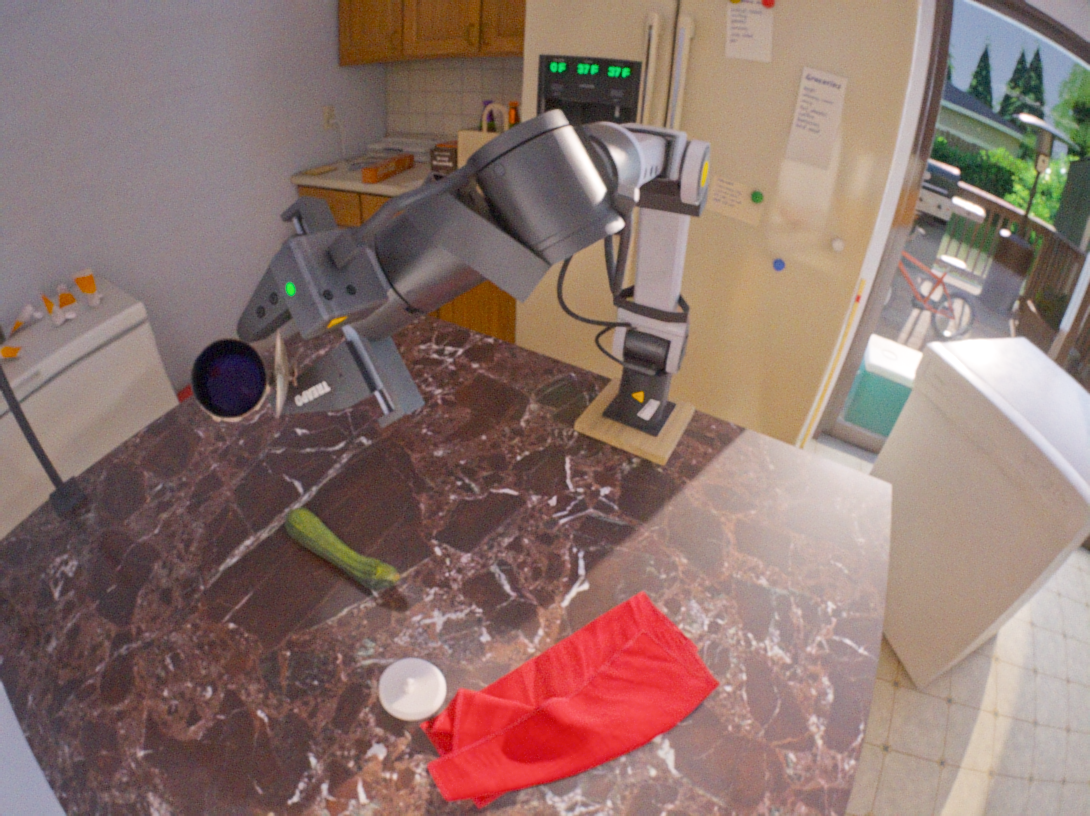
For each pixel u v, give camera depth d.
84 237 1.236
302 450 0.687
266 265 2.045
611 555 0.581
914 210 1.480
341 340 0.928
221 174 1.661
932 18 1.015
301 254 0.199
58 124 0.961
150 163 1.364
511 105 1.500
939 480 1.094
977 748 0.955
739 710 0.427
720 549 0.591
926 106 1.223
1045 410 0.881
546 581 0.549
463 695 0.425
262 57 1.564
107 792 0.267
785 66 0.844
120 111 1.159
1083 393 0.975
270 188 1.902
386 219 0.194
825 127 0.868
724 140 1.002
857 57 0.754
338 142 2.118
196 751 0.340
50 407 0.908
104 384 1.052
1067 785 0.683
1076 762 0.738
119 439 1.136
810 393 1.211
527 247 0.249
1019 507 0.841
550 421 0.770
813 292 1.080
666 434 0.734
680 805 0.353
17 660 0.333
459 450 0.709
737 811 0.344
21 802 0.152
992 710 1.045
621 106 1.167
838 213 0.956
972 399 0.954
